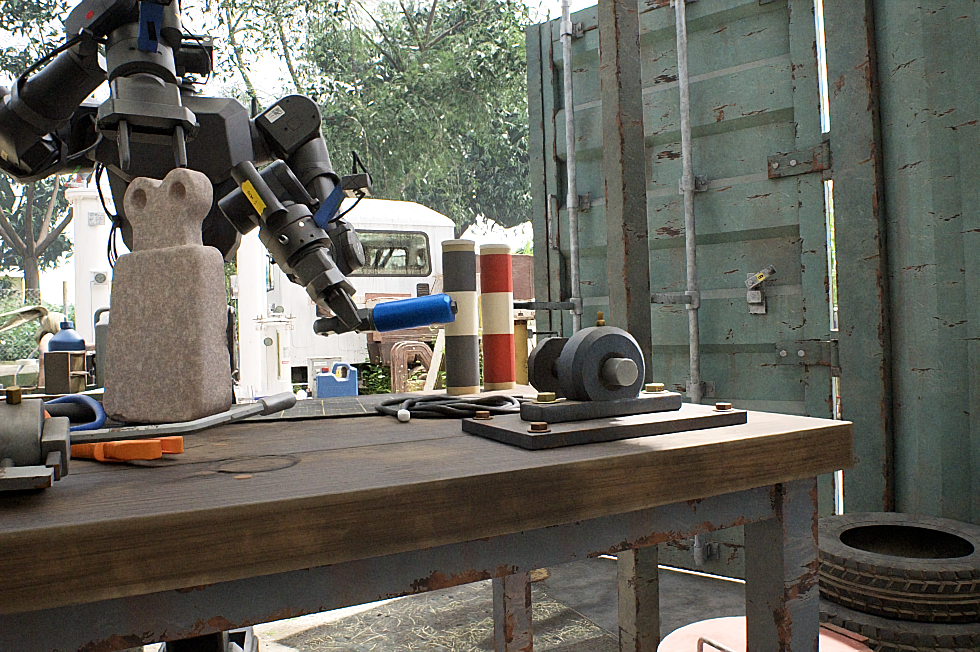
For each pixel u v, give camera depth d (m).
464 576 0.506
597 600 2.453
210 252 0.785
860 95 2.149
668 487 0.557
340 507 0.440
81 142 1.261
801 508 0.653
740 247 2.559
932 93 1.958
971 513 1.916
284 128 1.327
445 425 0.739
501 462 0.524
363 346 8.509
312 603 0.457
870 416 2.153
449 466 0.515
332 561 0.437
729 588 2.510
